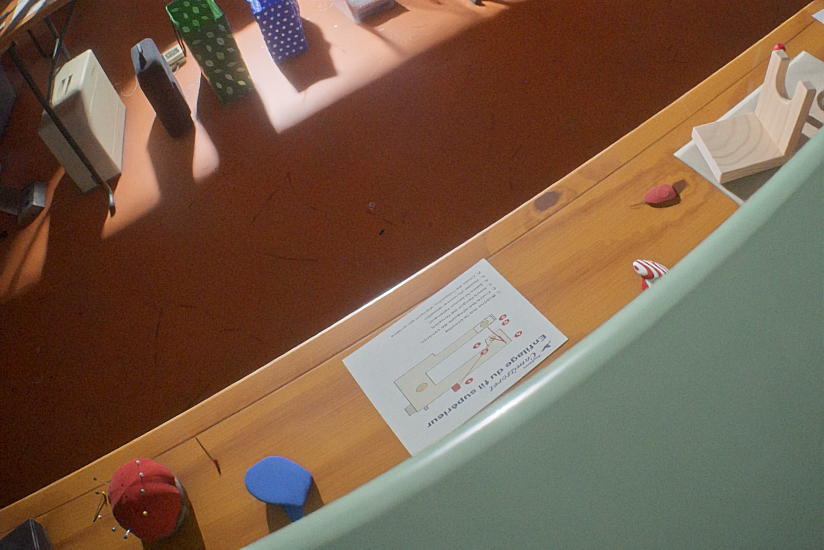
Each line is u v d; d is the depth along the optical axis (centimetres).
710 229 46.6
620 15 201.3
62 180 187.2
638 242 47.0
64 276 151.1
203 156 181.7
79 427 111.9
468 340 43.0
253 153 178.5
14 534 27.6
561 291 44.9
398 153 168.3
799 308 11.5
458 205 151.3
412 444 37.4
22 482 97.5
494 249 48.8
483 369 41.1
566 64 185.7
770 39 63.2
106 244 158.9
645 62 181.0
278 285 140.5
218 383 121.2
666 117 56.7
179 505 32.3
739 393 10.4
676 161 52.5
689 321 11.9
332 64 206.3
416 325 44.6
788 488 8.7
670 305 12.3
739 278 12.4
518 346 42.1
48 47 287.7
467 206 150.6
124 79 231.6
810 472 8.8
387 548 9.2
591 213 49.9
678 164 52.2
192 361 126.1
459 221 147.5
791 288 11.9
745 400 10.3
